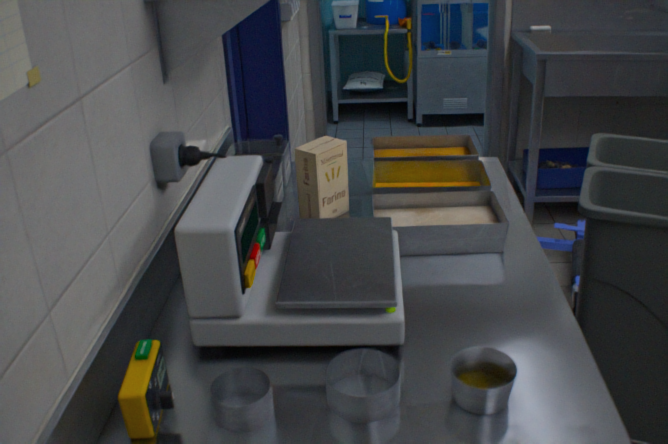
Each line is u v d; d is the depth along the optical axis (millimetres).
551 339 973
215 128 1562
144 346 873
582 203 1447
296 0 2865
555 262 2926
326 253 1068
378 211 1330
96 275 878
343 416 845
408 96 4787
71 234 805
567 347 953
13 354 662
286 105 2745
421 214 1305
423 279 1150
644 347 1530
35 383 705
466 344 975
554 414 829
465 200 1331
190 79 1350
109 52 928
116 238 950
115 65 951
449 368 853
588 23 3219
